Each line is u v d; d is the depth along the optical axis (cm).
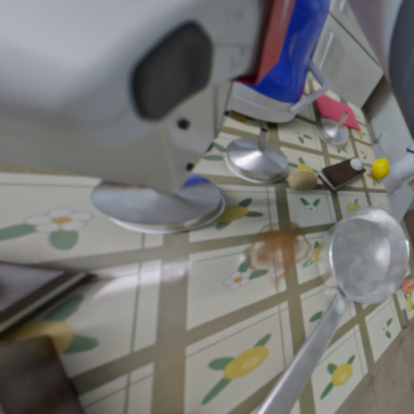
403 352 107.0
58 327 11.4
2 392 8.2
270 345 18.9
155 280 14.9
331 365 22.6
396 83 7.0
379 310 32.0
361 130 53.0
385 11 5.8
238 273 19.1
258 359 17.8
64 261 12.4
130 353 13.0
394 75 6.9
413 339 117.8
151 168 7.6
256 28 5.4
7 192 11.8
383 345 29.7
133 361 12.9
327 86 32.2
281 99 25.7
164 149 6.9
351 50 114.5
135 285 14.1
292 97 27.0
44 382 9.9
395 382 94.8
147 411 12.5
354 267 30.9
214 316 16.7
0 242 11.1
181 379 14.1
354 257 31.8
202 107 8.3
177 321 15.1
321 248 26.2
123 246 14.4
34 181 12.6
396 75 6.7
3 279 9.4
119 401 12.0
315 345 15.0
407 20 5.1
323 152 36.9
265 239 22.3
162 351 14.0
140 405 12.4
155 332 14.0
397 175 65.4
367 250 34.9
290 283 22.8
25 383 9.1
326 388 21.2
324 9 20.5
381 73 137.0
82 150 6.3
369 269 33.4
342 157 41.2
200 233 18.1
